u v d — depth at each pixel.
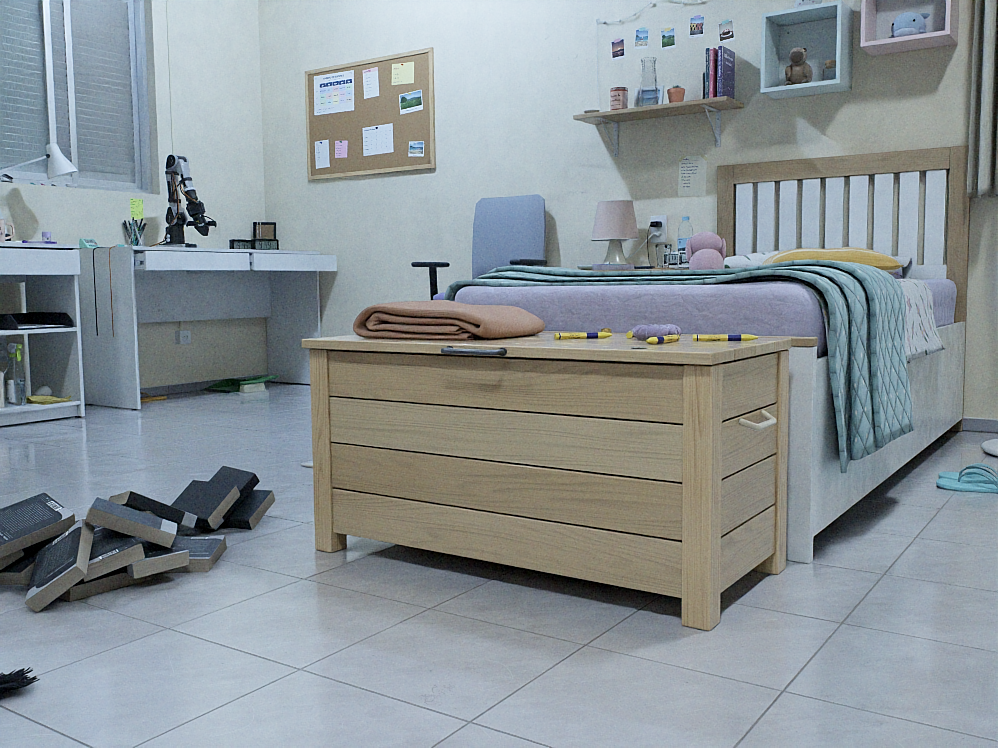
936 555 1.962
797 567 1.891
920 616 1.610
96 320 4.488
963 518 2.259
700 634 1.540
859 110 3.664
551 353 1.659
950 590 1.741
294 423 3.936
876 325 2.095
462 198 4.758
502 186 4.618
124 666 1.438
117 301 4.434
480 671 1.404
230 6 5.298
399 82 4.906
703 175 4.038
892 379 2.229
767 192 3.860
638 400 1.596
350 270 5.224
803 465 1.903
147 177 4.976
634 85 4.184
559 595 1.739
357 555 2.011
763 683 1.350
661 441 1.578
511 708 1.281
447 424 1.830
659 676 1.378
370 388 1.935
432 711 1.275
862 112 3.658
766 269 2.114
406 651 1.483
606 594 1.742
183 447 3.383
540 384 1.703
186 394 5.039
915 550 2.000
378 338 1.990
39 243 3.970
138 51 4.933
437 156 4.825
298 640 1.534
